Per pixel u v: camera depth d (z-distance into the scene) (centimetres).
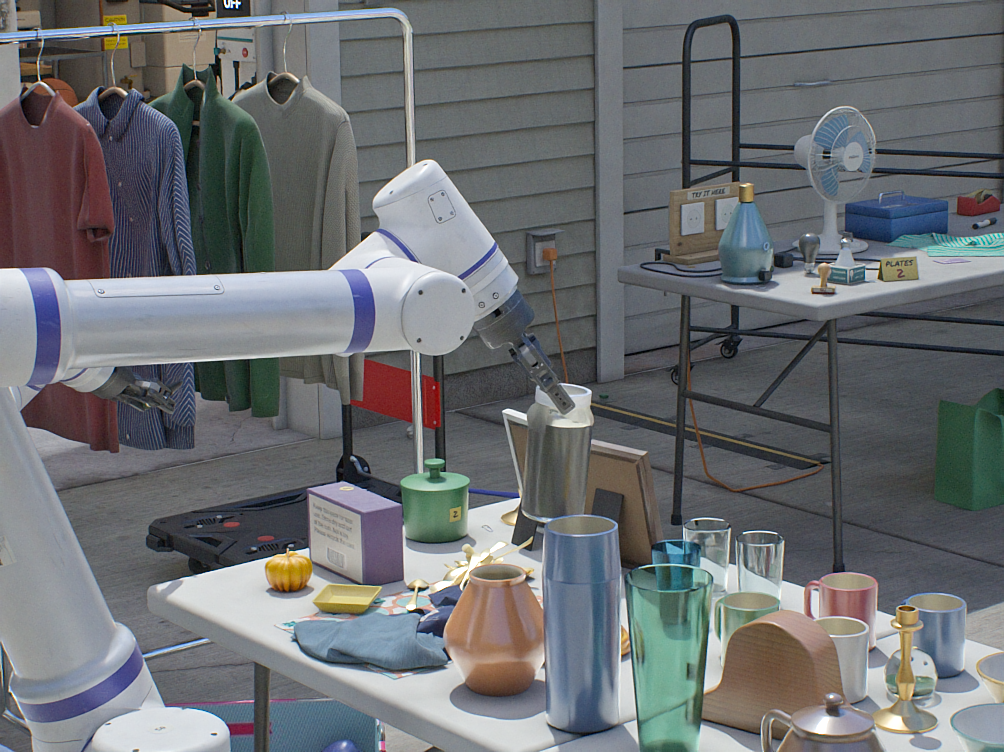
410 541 367.7
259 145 462.5
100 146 441.9
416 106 738.5
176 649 496.4
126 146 462.7
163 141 452.4
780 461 695.4
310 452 716.9
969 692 297.4
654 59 830.8
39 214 459.5
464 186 756.0
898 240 642.5
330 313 260.0
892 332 882.1
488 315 286.1
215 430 746.9
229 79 832.8
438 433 588.1
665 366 830.5
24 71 1059.4
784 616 281.9
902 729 283.9
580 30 777.3
